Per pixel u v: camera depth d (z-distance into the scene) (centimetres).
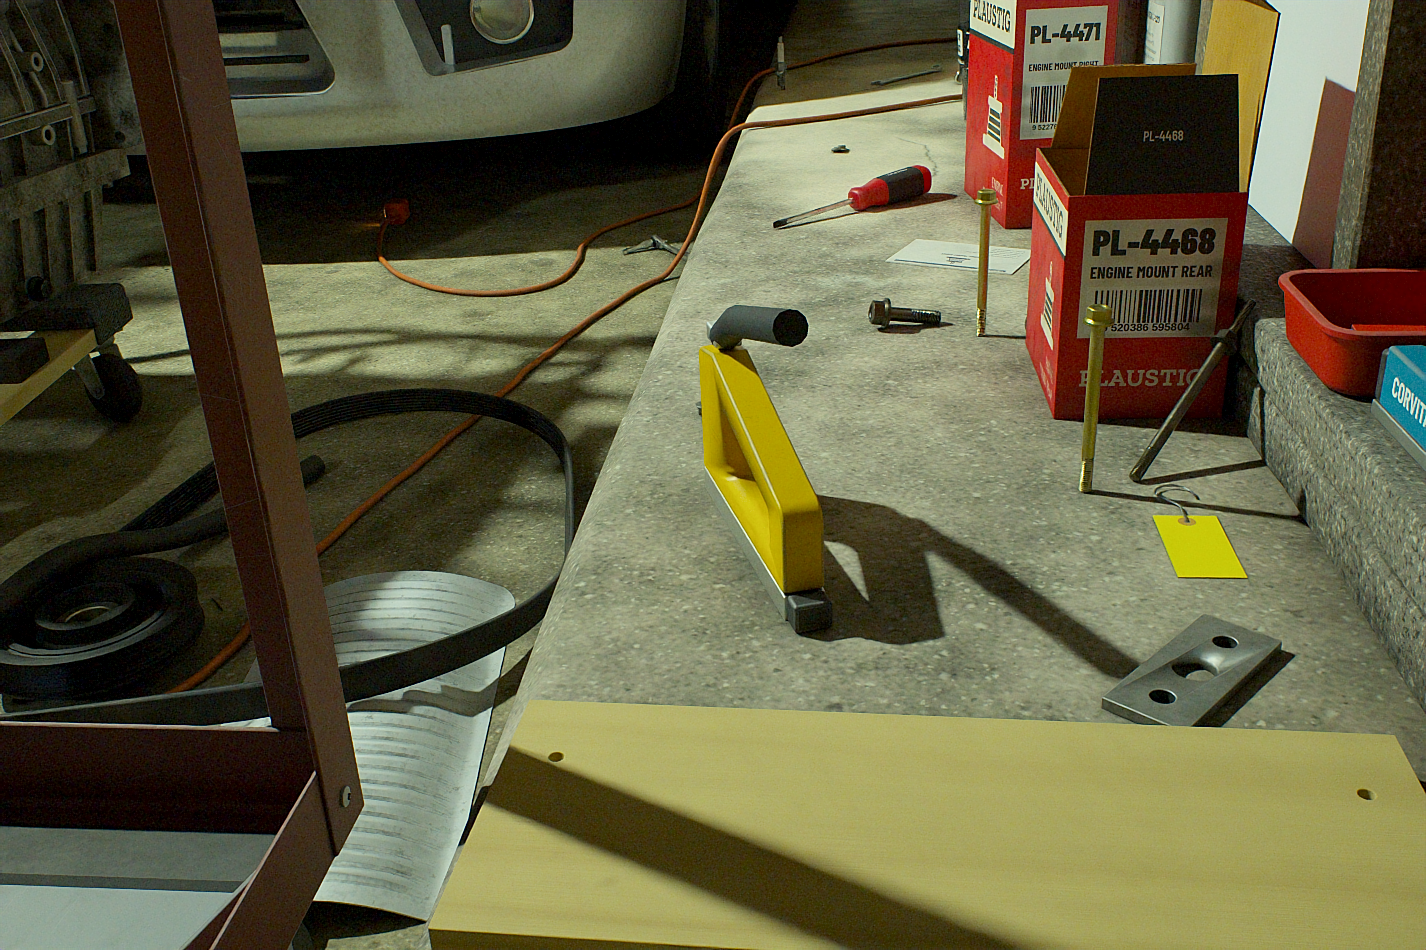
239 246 51.5
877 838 50.7
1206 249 85.0
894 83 215.8
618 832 51.6
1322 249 91.5
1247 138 83.7
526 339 168.1
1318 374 73.4
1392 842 49.3
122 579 106.1
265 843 62.1
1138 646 65.2
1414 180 77.2
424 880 79.6
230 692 91.1
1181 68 91.3
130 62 50.3
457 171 258.9
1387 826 50.1
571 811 52.8
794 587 68.0
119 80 142.4
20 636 100.6
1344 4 89.8
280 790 64.2
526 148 276.2
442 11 193.4
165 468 136.6
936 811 51.9
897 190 143.8
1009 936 45.9
